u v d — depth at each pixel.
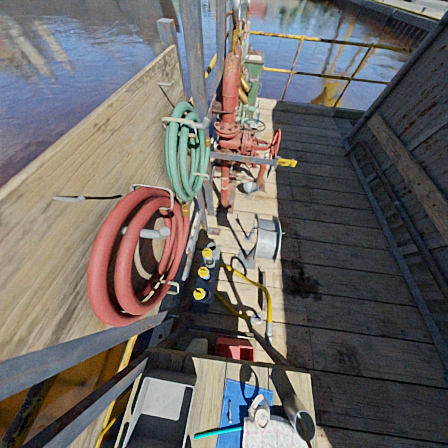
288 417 0.445
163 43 0.435
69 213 0.209
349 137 2.596
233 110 0.941
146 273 0.444
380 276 1.585
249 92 2.493
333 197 2.114
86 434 0.289
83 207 0.228
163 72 0.393
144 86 0.327
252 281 1.367
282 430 0.438
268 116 3.169
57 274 0.204
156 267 0.506
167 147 0.431
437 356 1.268
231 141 1.095
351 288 1.508
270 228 0.922
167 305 1.223
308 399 0.490
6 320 0.161
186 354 0.544
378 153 2.088
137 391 0.478
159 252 0.513
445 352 1.245
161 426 0.443
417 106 1.699
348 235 1.818
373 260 1.671
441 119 1.465
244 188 1.894
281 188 2.147
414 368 1.221
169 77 0.426
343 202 2.077
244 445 0.425
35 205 0.172
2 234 0.150
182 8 0.520
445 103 1.457
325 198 2.096
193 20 0.540
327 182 2.259
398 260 1.669
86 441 0.291
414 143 1.664
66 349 0.238
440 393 1.154
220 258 1.591
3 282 0.155
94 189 0.242
